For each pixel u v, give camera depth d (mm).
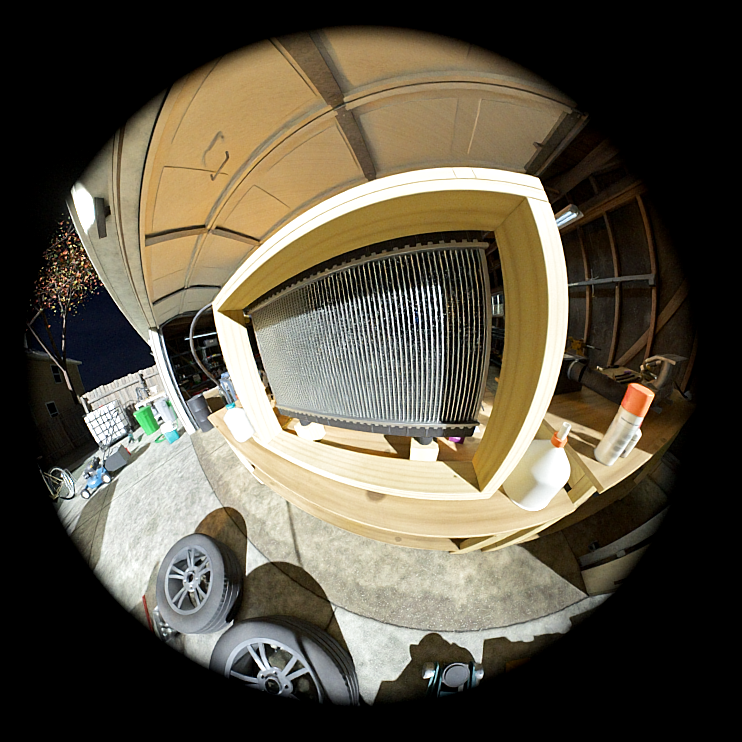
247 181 271
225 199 302
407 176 71
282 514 627
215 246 645
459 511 168
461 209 89
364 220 124
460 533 126
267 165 238
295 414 423
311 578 245
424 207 98
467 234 136
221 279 1184
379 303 236
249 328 5517
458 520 152
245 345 364
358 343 285
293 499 633
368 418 327
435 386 255
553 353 76
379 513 211
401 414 298
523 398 117
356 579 259
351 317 277
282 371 389
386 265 219
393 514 203
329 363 319
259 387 409
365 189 90
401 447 389
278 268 198
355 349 296
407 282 222
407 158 314
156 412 1596
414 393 275
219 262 872
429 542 334
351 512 219
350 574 287
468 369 224
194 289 1017
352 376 312
